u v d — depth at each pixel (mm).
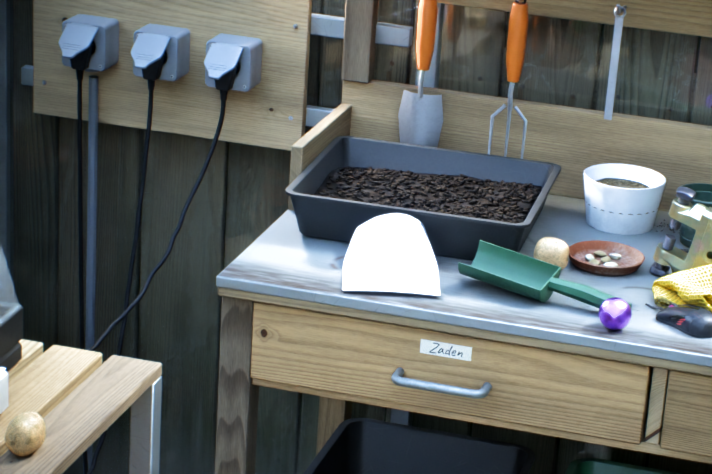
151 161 3376
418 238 2767
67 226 3455
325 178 2987
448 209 2892
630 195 2946
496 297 2696
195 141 3344
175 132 3248
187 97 3222
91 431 2334
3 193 3408
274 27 3147
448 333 2654
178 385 3505
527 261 2728
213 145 3143
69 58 3123
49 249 3479
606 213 2968
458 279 2749
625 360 2591
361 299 2653
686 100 3118
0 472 2219
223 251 3413
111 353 3516
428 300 2666
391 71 3220
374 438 3206
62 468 2260
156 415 2542
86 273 3354
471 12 3156
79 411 2381
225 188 3370
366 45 3114
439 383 2680
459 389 2636
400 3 3179
